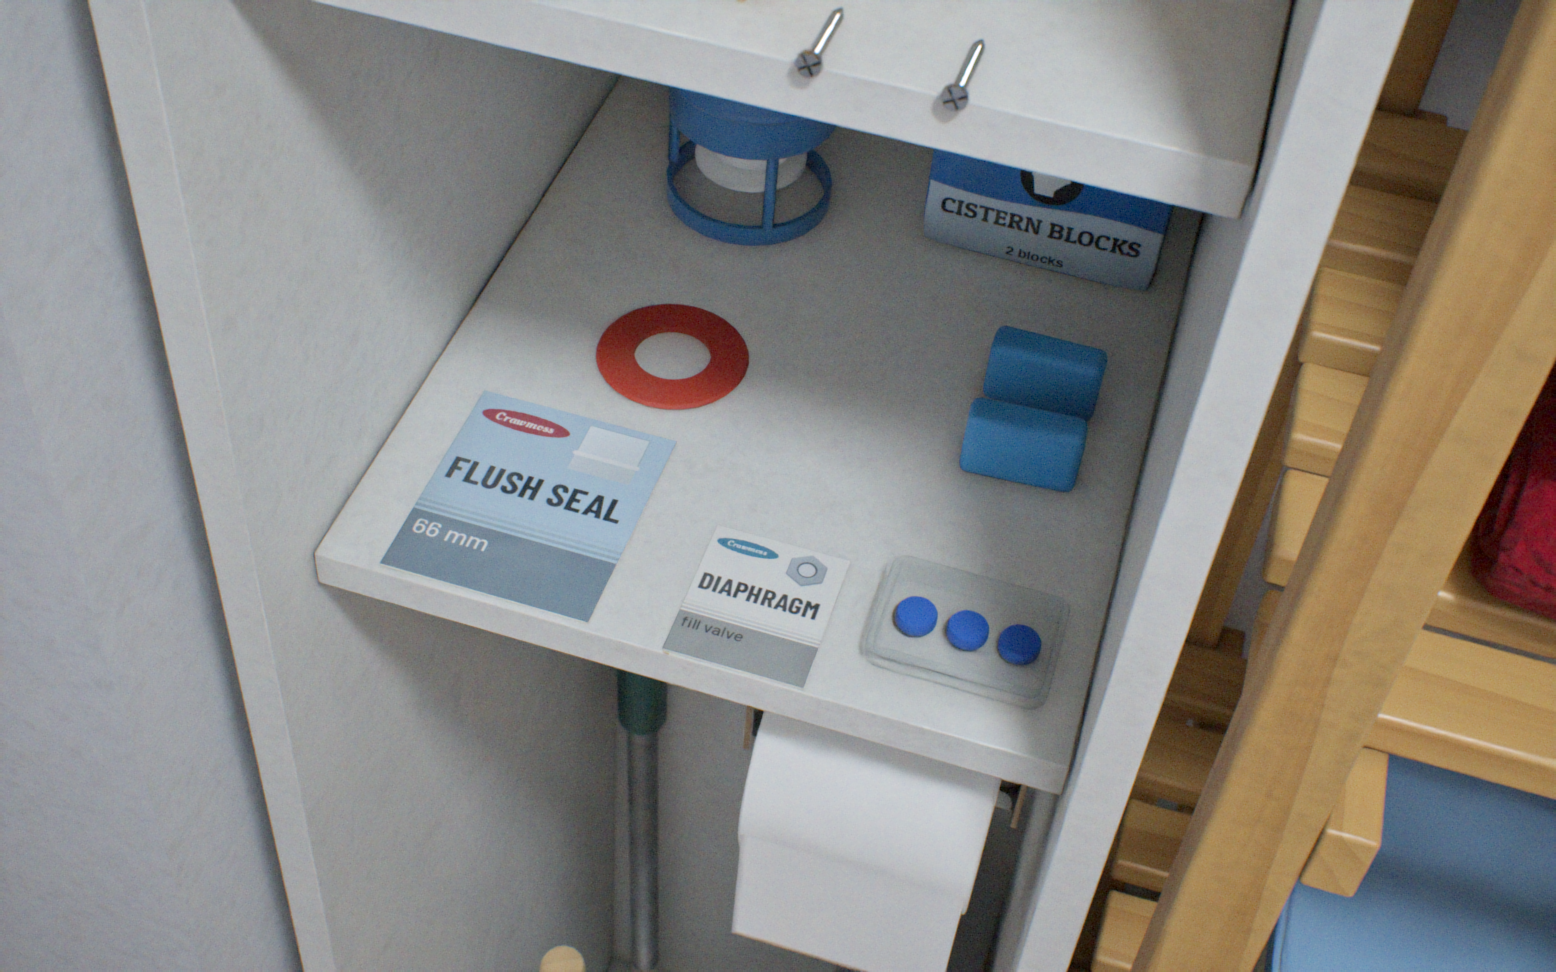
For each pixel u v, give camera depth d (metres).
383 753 0.880
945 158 0.852
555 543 0.741
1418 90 0.836
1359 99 0.429
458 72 0.751
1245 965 0.660
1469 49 0.887
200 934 0.829
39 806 0.777
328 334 0.694
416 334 0.781
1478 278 0.443
